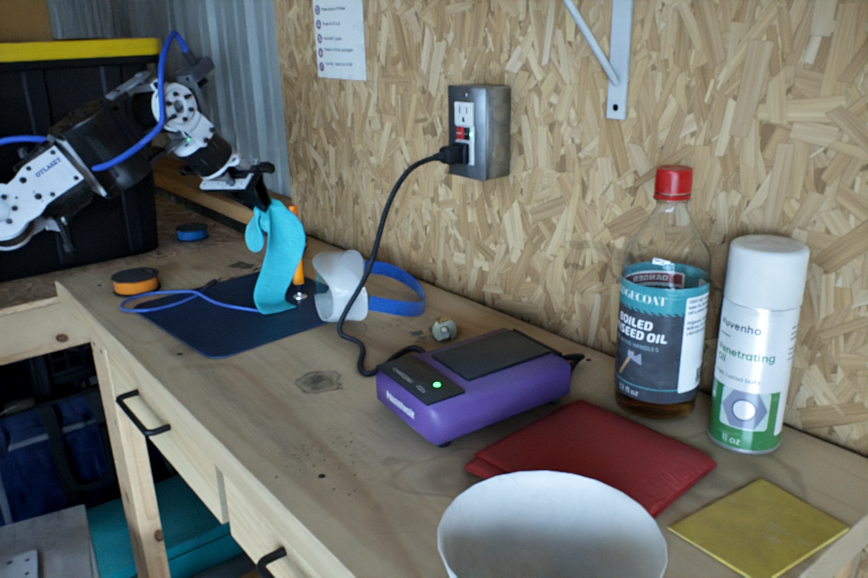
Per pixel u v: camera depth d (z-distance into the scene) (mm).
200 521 1878
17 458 1969
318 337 973
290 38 1339
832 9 623
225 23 1883
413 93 1095
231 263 1286
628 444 691
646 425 743
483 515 548
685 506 619
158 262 1303
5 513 1986
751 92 694
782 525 589
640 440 695
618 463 663
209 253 1346
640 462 662
